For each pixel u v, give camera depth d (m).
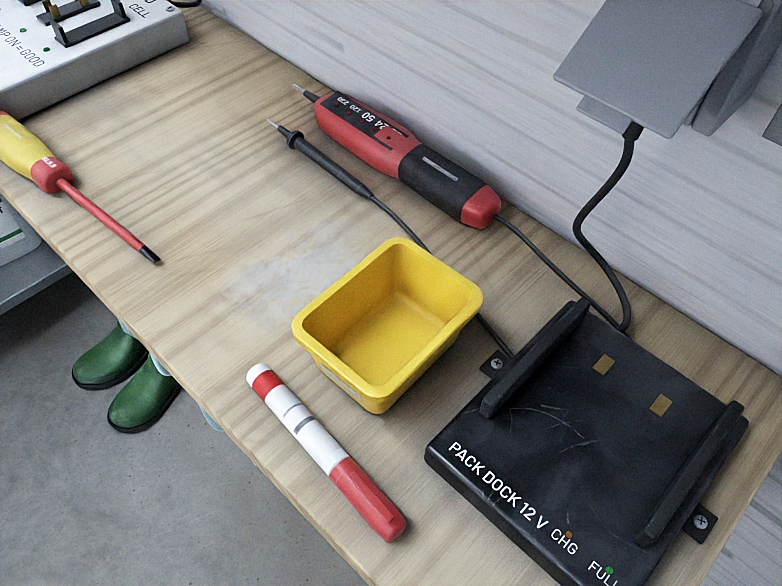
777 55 0.311
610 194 0.435
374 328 0.429
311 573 1.224
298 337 0.370
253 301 0.445
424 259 0.409
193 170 0.524
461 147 0.516
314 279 0.457
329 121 0.534
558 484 0.349
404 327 0.431
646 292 0.459
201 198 0.505
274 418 0.392
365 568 0.341
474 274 0.465
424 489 0.368
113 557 1.232
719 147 0.360
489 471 0.352
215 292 0.449
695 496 0.347
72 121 0.557
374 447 0.382
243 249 0.474
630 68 0.271
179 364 0.413
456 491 0.367
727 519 0.362
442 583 0.337
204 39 0.639
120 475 1.330
